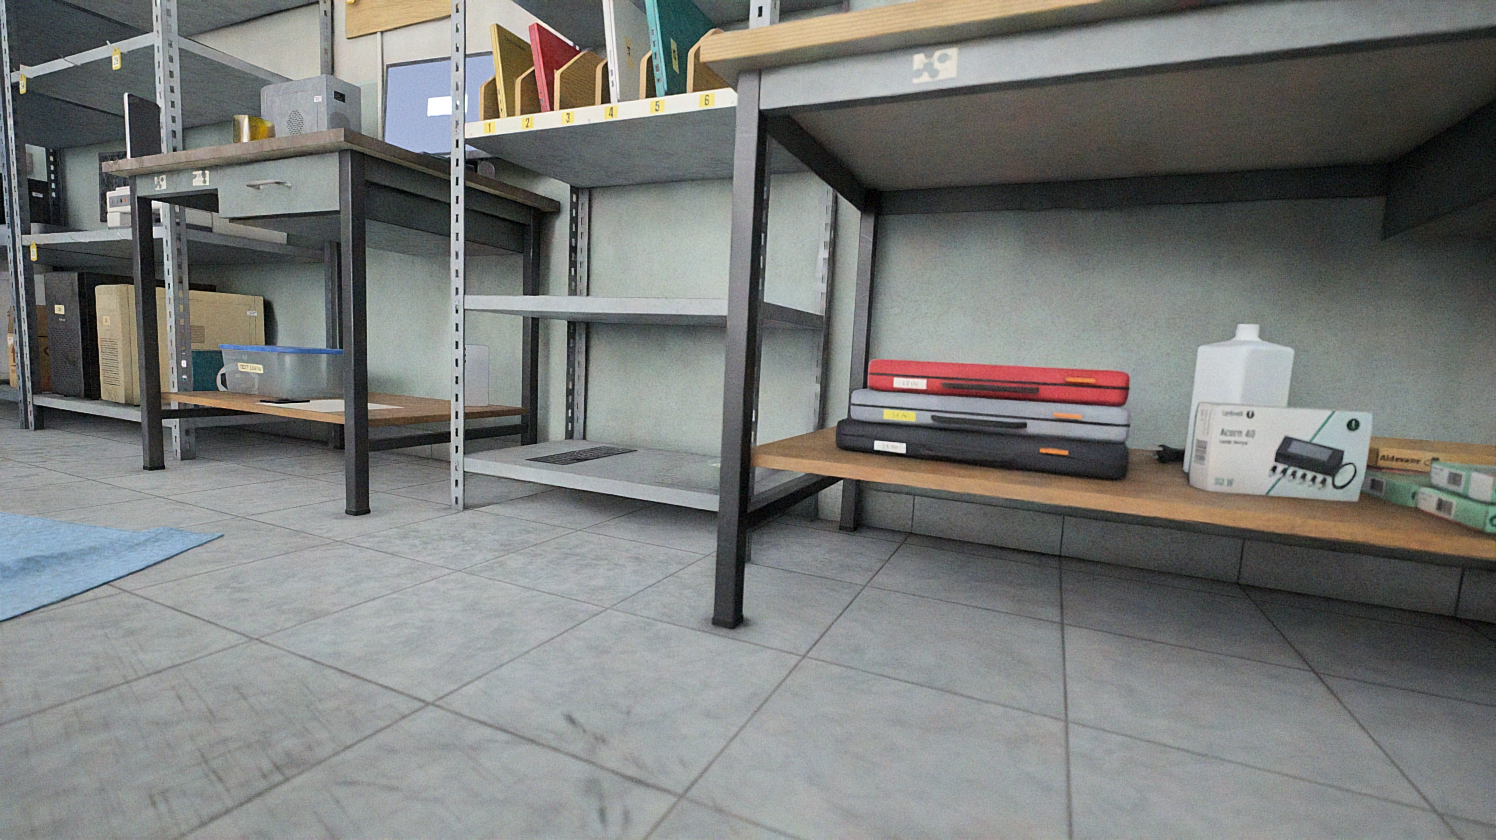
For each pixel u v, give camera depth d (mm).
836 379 1506
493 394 1944
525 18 1788
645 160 1453
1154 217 1227
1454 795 610
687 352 1662
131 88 2067
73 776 540
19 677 685
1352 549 1146
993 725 690
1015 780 599
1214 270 1196
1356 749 679
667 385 1694
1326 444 759
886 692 747
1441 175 898
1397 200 1012
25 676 687
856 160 1177
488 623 876
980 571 1207
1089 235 1274
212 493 1487
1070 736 676
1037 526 1347
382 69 2021
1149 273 1238
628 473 1346
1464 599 1084
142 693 667
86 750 574
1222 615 1045
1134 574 1237
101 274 2114
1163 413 1246
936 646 876
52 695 655
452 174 1381
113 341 1999
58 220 2897
